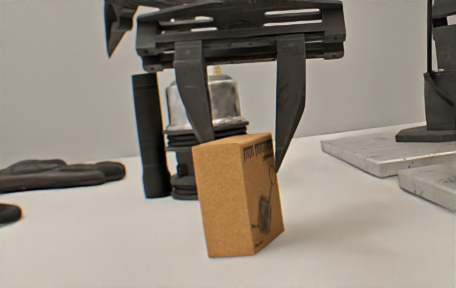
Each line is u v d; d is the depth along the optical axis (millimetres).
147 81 677
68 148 1217
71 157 1218
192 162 653
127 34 1255
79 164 898
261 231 424
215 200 406
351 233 446
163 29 483
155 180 674
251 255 406
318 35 485
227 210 406
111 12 728
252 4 474
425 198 542
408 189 583
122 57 1252
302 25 484
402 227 449
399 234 429
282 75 458
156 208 614
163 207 617
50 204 678
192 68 449
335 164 838
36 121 1200
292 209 556
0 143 1177
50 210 635
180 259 407
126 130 1250
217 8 472
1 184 784
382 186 630
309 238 442
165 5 729
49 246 458
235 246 406
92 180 819
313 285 333
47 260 412
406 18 1404
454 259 356
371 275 342
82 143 1225
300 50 473
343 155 854
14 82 1190
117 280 360
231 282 348
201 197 406
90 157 1228
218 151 406
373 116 1380
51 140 1207
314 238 441
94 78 1235
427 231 429
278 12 1336
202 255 415
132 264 398
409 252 381
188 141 645
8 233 513
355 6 1377
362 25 1379
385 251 389
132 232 502
